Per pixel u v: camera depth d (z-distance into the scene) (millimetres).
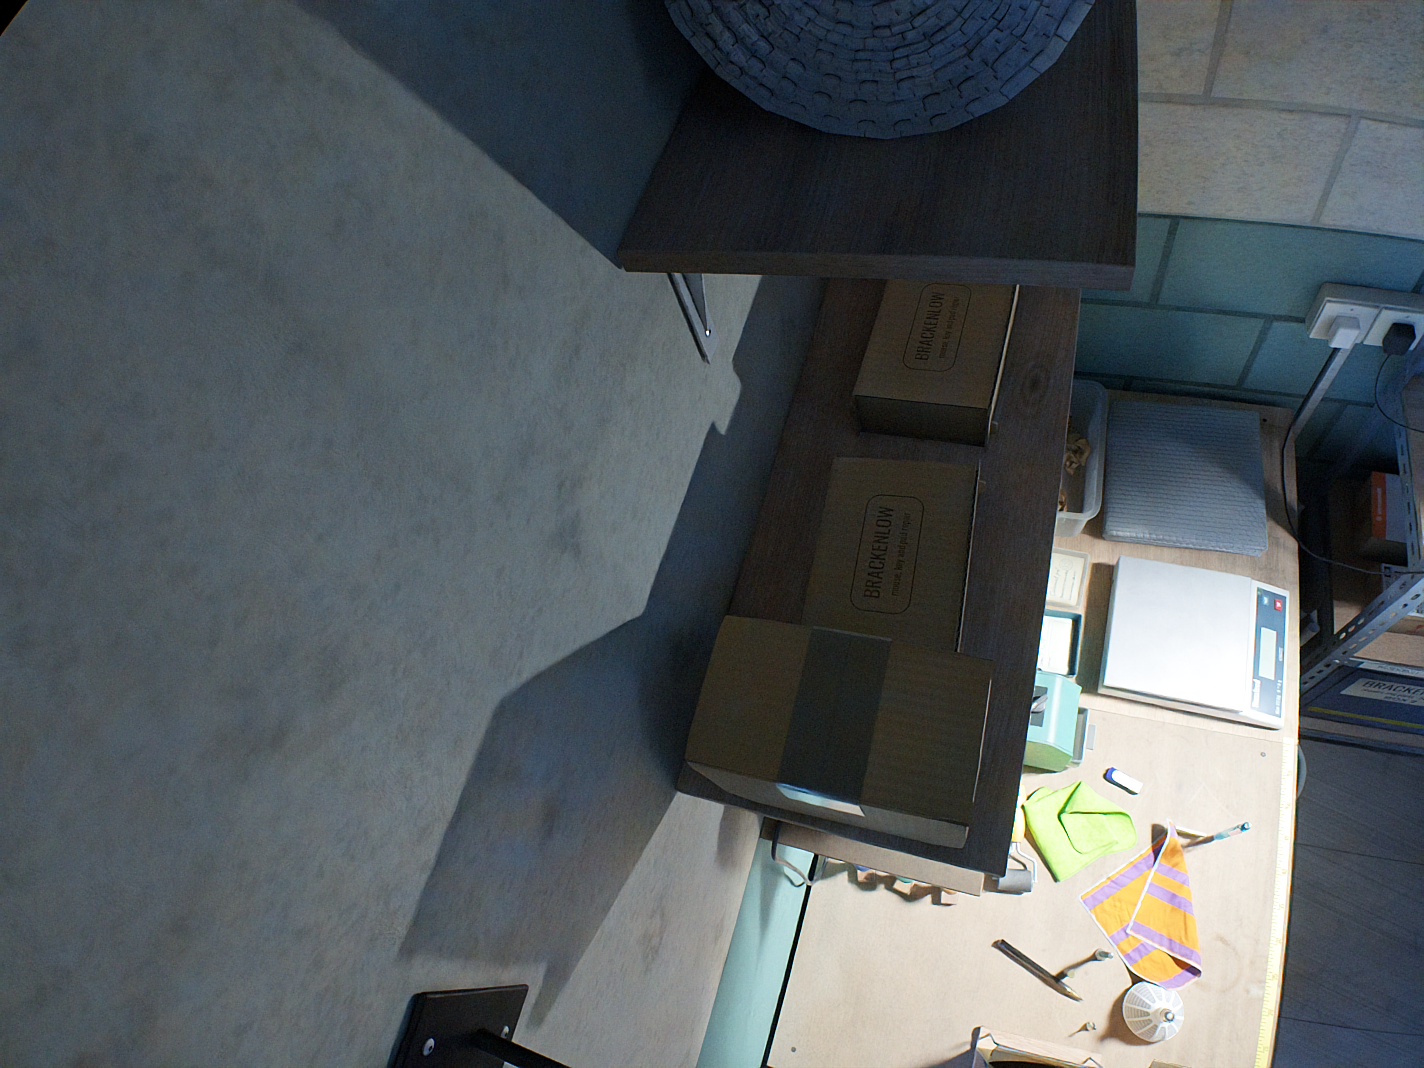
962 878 785
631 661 479
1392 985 1484
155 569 193
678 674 557
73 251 159
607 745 465
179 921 209
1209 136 973
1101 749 1170
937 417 629
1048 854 1112
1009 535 604
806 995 1117
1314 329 1147
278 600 233
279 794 242
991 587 589
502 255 307
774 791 464
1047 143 347
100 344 170
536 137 314
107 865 187
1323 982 1535
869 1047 1065
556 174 331
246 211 200
